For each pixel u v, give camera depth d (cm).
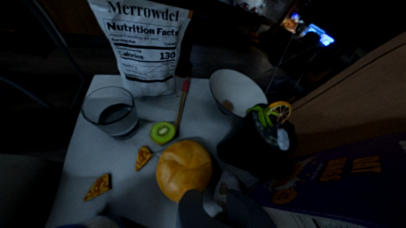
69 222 13.4
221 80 35.3
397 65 16.2
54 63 100.2
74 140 19.3
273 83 222.4
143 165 21.2
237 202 10.8
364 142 15.6
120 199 17.1
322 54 103.1
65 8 90.9
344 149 17.4
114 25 14.5
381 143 13.2
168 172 17.7
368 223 7.0
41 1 82.9
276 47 404.9
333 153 18.4
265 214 8.3
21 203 12.3
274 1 246.9
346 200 9.3
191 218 7.8
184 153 20.2
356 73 20.7
